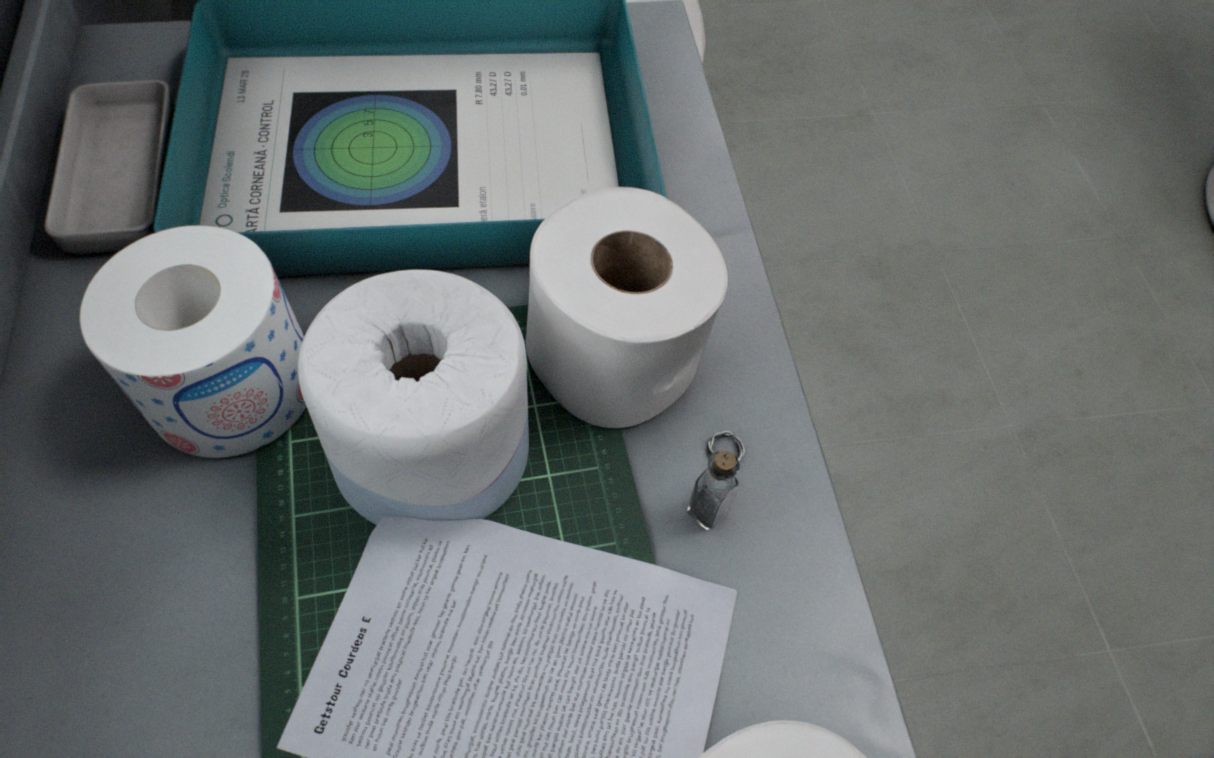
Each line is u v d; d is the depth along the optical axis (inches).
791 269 70.70
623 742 18.96
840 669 20.17
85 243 24.49
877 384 65.49
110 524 21.02
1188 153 80.12
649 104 29.46
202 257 20.56
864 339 67.54
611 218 21.84
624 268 22.76
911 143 78.88
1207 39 88.89
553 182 27.18
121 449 22.03
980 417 64.48
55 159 26.83
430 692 19.29
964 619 56.59
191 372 19.05
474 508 20.56
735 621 20.61
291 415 22.14
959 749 52.48
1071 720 53.68
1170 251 73.85
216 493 21.57
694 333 20.63
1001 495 61.30
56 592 20.13
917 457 62.49
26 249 24.71
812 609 20.86
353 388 18.16
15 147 24.64
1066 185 77.20
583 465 22.33
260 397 20.82
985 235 73.68
